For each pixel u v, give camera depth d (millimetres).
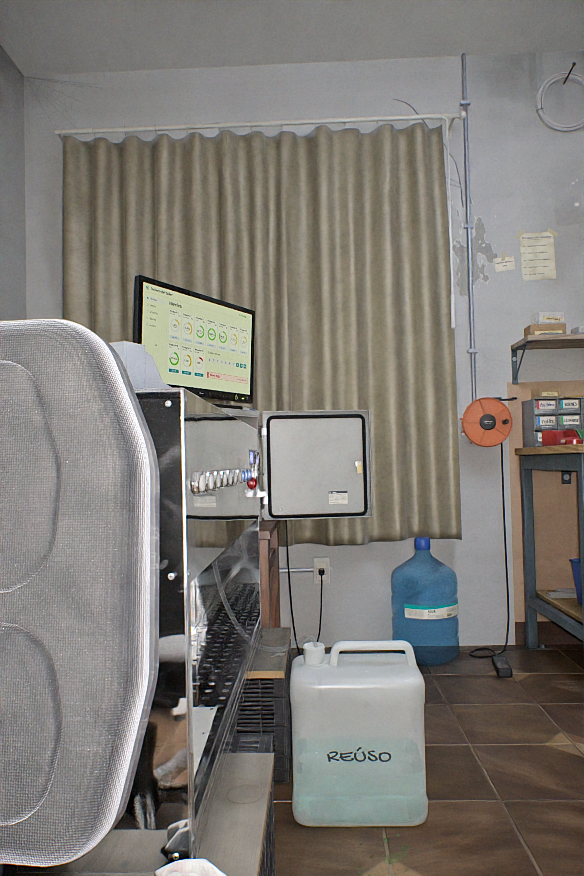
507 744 1743
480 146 2726
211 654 1615
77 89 2797
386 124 2618
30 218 2789
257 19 2487
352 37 2605
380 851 1276
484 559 2679
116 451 462
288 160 2656
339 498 2262
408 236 2660
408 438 2638
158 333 1970
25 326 489
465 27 2560
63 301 2685
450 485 2595
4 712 440
